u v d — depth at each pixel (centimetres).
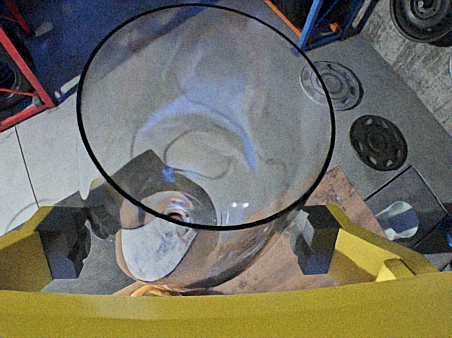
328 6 196.4
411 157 169.9
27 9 197.4
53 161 152.6
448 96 168.1
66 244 7.8
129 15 198.6
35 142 156.1
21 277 7.1
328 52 197.6
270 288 51.7
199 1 208.6
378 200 99.2
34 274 7.5
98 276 131.9
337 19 213.2
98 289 129.7
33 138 156.9
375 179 162.2
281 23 205.2
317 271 9.0
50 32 189.0
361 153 165.5
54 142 156.9
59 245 7.8
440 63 163.3
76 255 8.4
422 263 6.6
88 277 131.3
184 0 208.1
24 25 178.5
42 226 7.8
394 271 6.4
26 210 141.1
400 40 181.1
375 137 170.2
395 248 7.3
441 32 136.8
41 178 148.4
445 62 160.2
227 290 51.2
